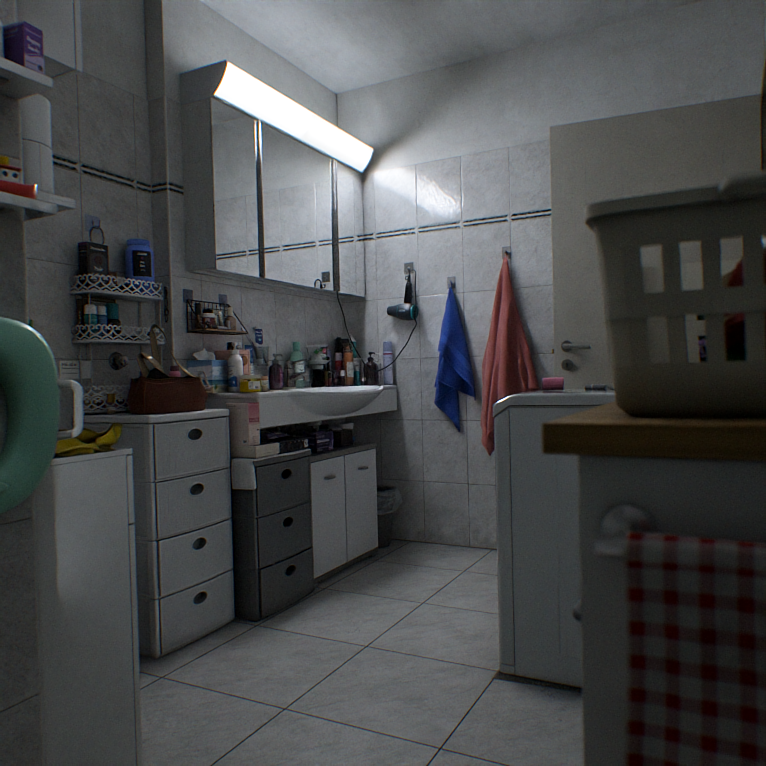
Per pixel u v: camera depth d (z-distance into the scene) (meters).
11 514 1.201
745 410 0.582
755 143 2.743
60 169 2.300
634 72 3.037
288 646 2.251
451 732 1.687
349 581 2.943
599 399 1.838
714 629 0.470
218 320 2.867
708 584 0.471
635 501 0.561
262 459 2.496
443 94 3.465
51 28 1.329
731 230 0.568
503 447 1.968
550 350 3.242
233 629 2.415
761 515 0.519
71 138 2.340
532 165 3.255
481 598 2.678
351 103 3.718
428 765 1.548
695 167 2.826
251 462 2.450
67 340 2.315
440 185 3.480
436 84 3.481
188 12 2.743
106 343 2.410
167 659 2.171
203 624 2.340
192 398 2.351
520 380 3.225
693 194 0.571
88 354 2.390
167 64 2.636
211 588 2.380
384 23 3.023
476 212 3.394
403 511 3.636
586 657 0.584
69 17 1.366
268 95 2.827
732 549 0.467
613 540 0.507
